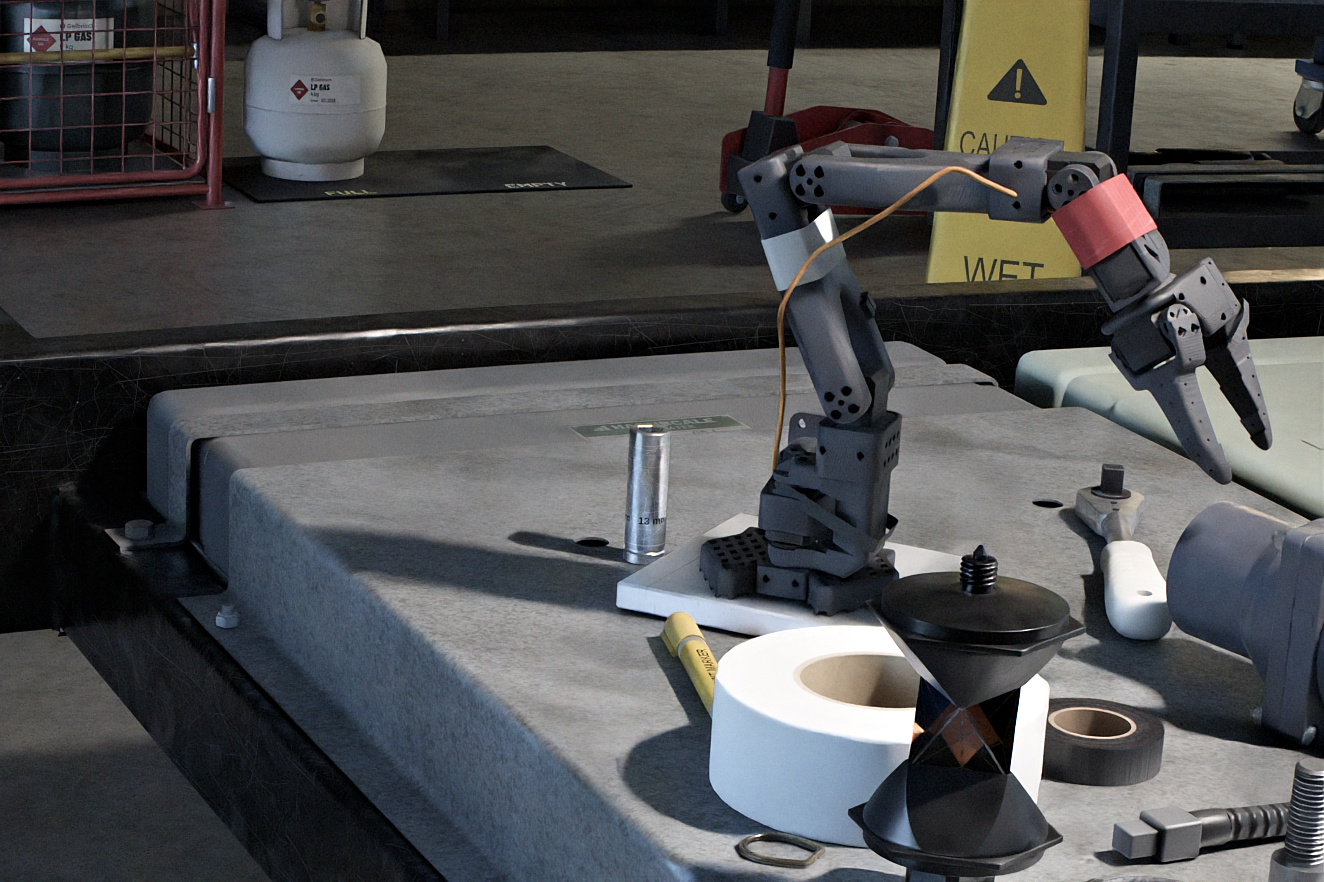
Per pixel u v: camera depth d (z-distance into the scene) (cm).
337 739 177.9
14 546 220.3
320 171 571.8
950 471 203.4
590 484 197.2
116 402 219.2
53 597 222.7
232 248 520.0
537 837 158.0
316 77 561.2
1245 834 146.9
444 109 651.8
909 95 698.8
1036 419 216.3
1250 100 726.3
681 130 640.9
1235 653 166.7
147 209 547.1
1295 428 220.8
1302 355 241.4
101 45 543.9
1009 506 196.8
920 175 159.7
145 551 208.6
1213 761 157.6
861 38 777.8
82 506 217.4
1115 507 191.1
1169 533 193.2
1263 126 692.3
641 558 182.3
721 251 533.7
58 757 307.7
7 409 216.3
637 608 174.2
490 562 182.1
